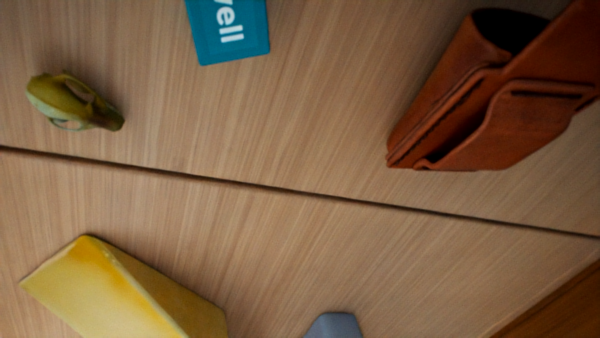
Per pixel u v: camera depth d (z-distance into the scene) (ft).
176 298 0.750
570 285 1.084
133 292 0.682
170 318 0.705
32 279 0.695
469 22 0.424
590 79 0.405
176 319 0.717
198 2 0.382
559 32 0.341
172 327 0.712
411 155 0.526
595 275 1.028
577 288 1.067
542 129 0.441
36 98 0.419
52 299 0.718
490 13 0.444
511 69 0.379
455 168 0.513
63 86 0.426
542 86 0.397
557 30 0.339
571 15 0.326
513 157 0.497
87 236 0.639
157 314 0.701
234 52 0.423
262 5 0.393
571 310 1.078
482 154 0.480
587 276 1.050
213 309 0.850
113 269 0.663
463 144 0.456
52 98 0.422
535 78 0.395
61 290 0.703
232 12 0.393
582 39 0.351
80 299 0.710
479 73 0.384
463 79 0.403
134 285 0.673
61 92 0.424
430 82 0.486
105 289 0.689
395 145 0.530
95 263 0.662
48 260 0.669
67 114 0.438
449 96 0.426
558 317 1.109
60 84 0.424
